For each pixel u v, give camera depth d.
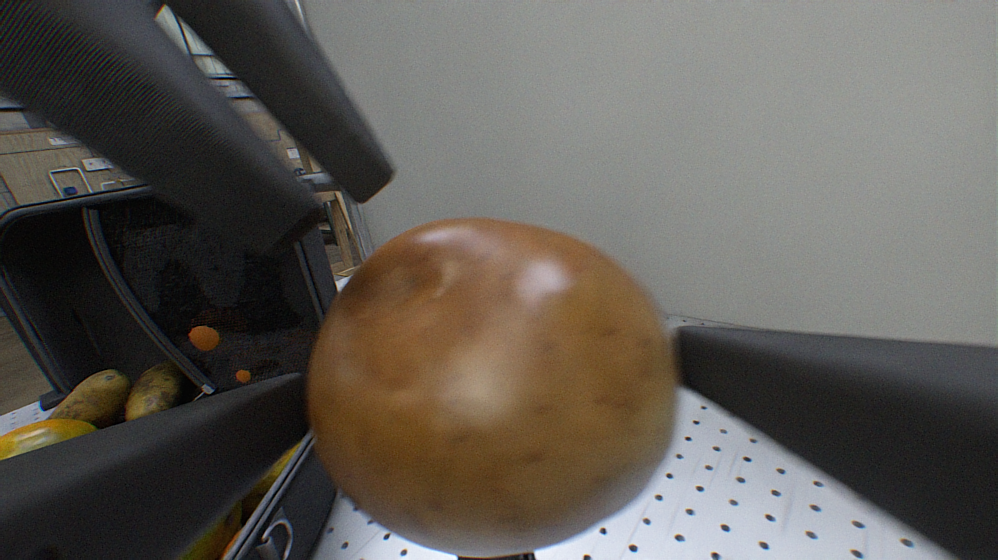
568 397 0.072
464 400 0.070
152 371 0.422
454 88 0.727
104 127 0.056
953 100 0.364
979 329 0.407
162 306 0.390
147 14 0.059
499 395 0.070
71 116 0.055
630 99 0.541
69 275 0.425
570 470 0.069
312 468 0.332
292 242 0.074
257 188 0.065
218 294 0.386
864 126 0.407
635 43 0.512
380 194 1.001
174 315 0.393
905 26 0.366
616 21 0.517
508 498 0.068
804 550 0.280
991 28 0.337
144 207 0.361
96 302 0.443
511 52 0.628
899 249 0.424
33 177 4.847
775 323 0.528
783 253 0.493
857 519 0.293
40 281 0.403
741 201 0.501
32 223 0.381
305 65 0.100
